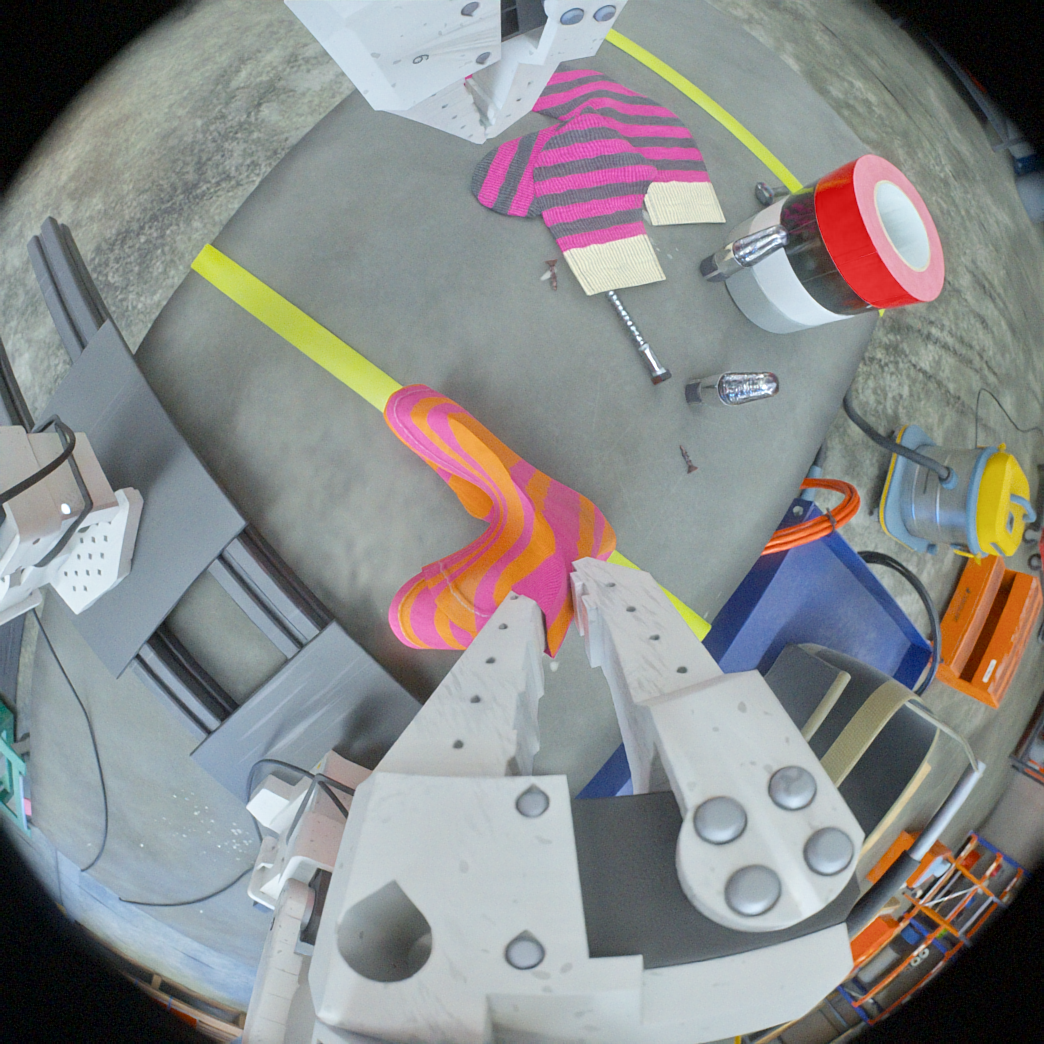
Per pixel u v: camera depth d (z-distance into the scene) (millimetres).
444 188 244
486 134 129
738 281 274
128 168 696
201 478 208
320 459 253
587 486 290
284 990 83
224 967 1090
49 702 224
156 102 661
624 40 246
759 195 274
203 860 270
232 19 640
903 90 1158
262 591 229
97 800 241
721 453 305
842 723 368
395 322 253
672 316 286
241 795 234
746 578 470
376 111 225
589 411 282
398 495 266
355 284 245
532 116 243
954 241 1304
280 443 247
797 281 228
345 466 257
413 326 256
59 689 224
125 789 247
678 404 294
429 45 61
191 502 208
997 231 1409
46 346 728
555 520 151
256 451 244
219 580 222
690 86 262
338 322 247
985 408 1451
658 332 286
